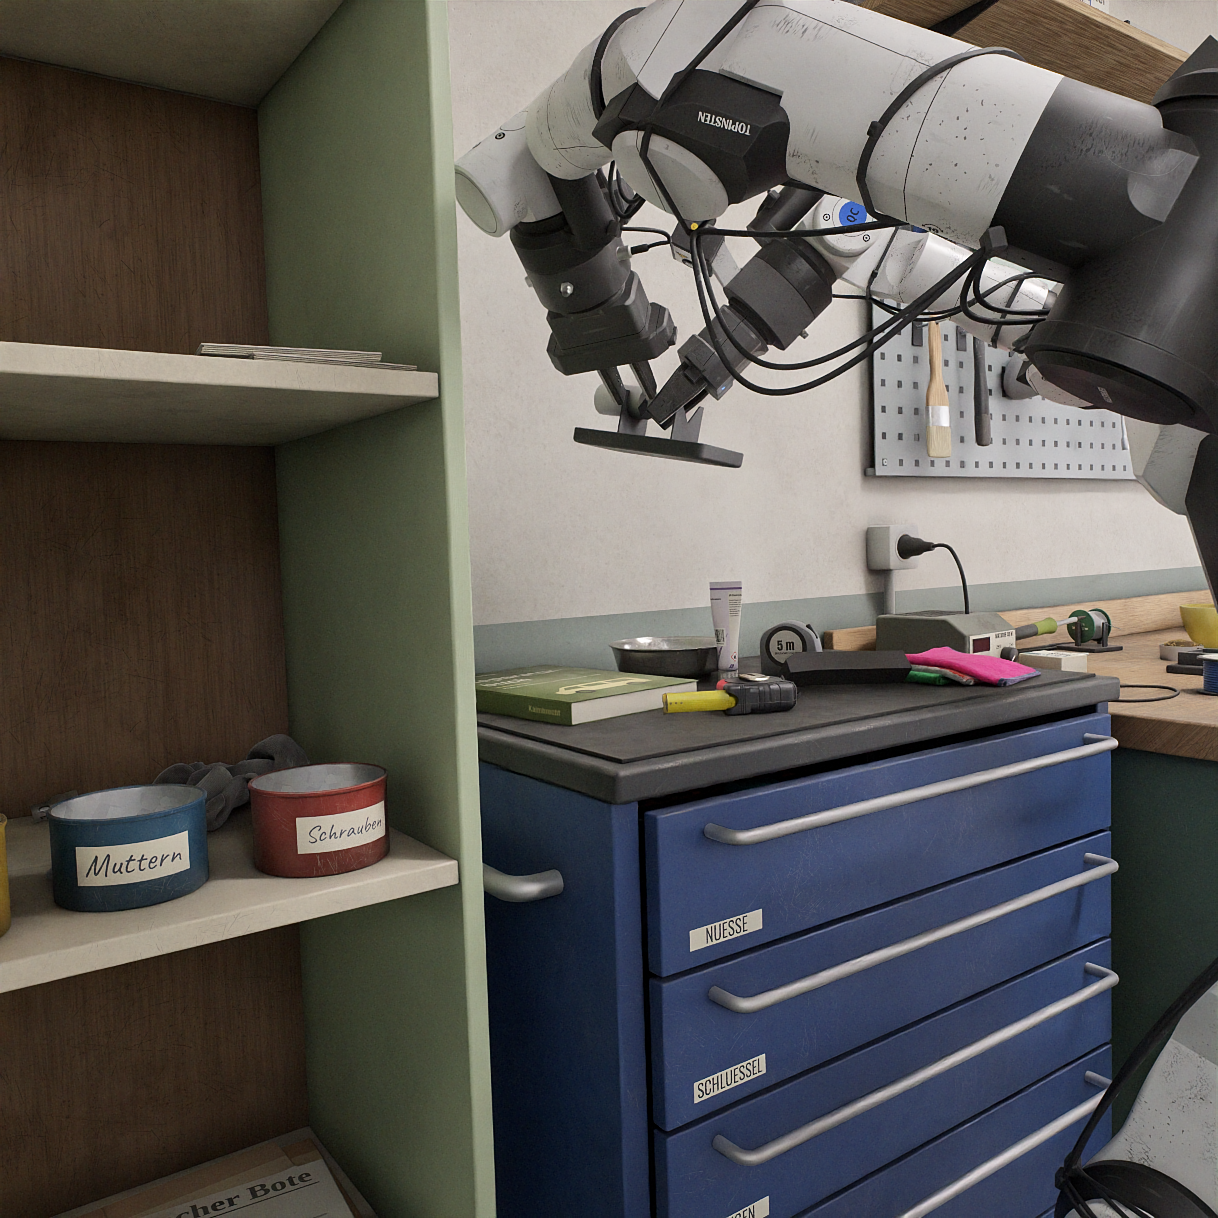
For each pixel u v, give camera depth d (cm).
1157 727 115.0
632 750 81.5
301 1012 110.7
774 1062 85.3
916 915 95.2
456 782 77.3
